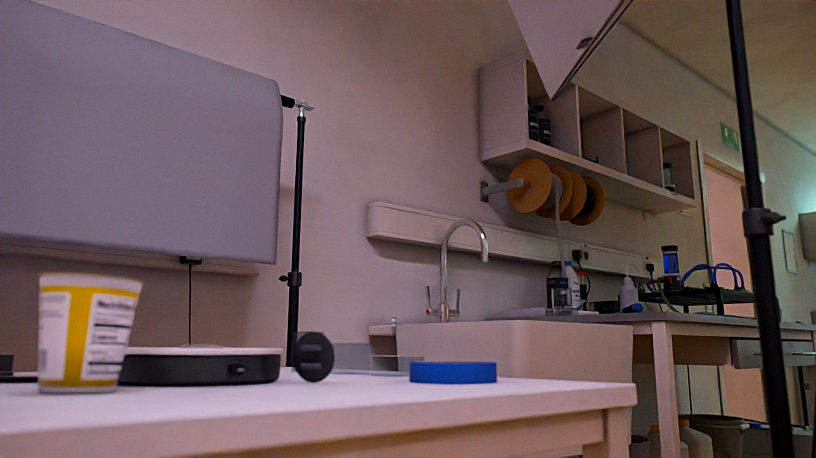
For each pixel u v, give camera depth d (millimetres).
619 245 3023
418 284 2080
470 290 2249
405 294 2034
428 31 2304
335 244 1872
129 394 546
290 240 1768
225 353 660
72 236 1134
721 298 2366
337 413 451
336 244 1875
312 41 1928
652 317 1779
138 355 652
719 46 3660
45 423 338
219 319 1590
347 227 1913
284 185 1781
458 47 2409
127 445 353
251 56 1771
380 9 2151
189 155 1309
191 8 1666
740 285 4510
